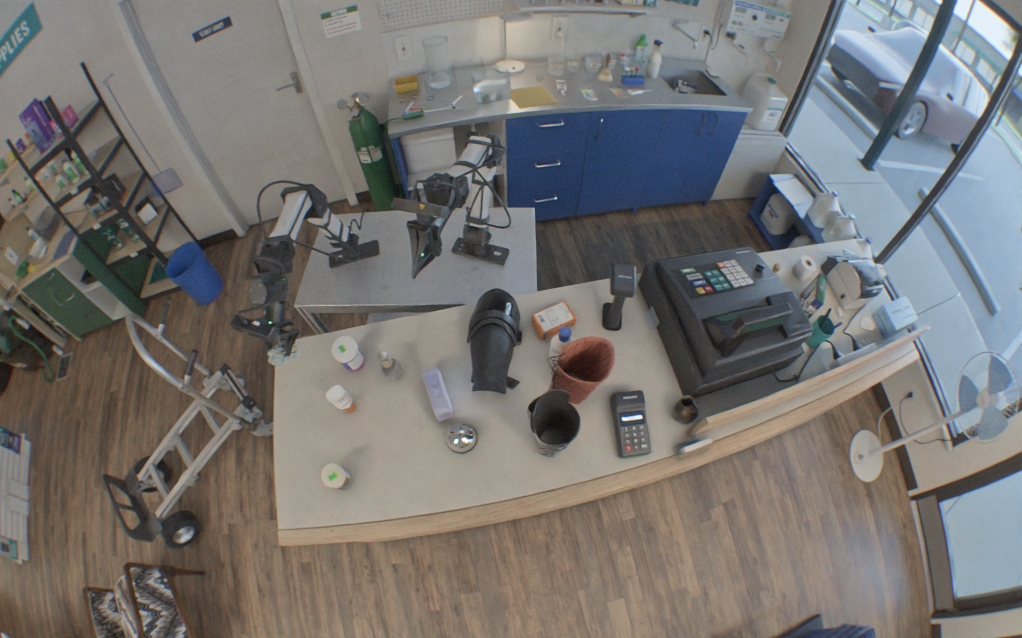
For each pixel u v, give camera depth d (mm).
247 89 1791
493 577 1603
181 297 2359
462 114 1764
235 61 1611
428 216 900
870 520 1581
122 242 1946
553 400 871
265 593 1483
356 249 1322
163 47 1310
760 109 2205
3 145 901
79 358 2082
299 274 2427
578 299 1249
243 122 1961
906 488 1634
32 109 820
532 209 1537
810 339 1137
